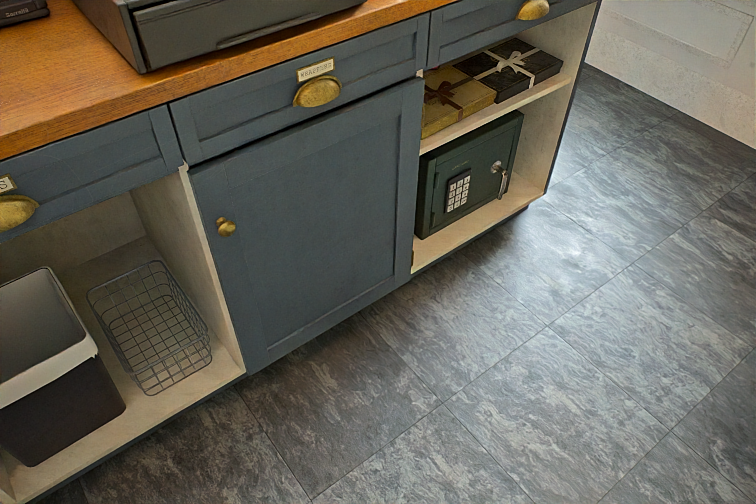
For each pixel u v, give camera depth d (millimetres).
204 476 1370
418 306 1722
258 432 1447
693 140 2306
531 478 1376
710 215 2008
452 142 1582
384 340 1639
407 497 1342
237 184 1043
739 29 2133
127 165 894
